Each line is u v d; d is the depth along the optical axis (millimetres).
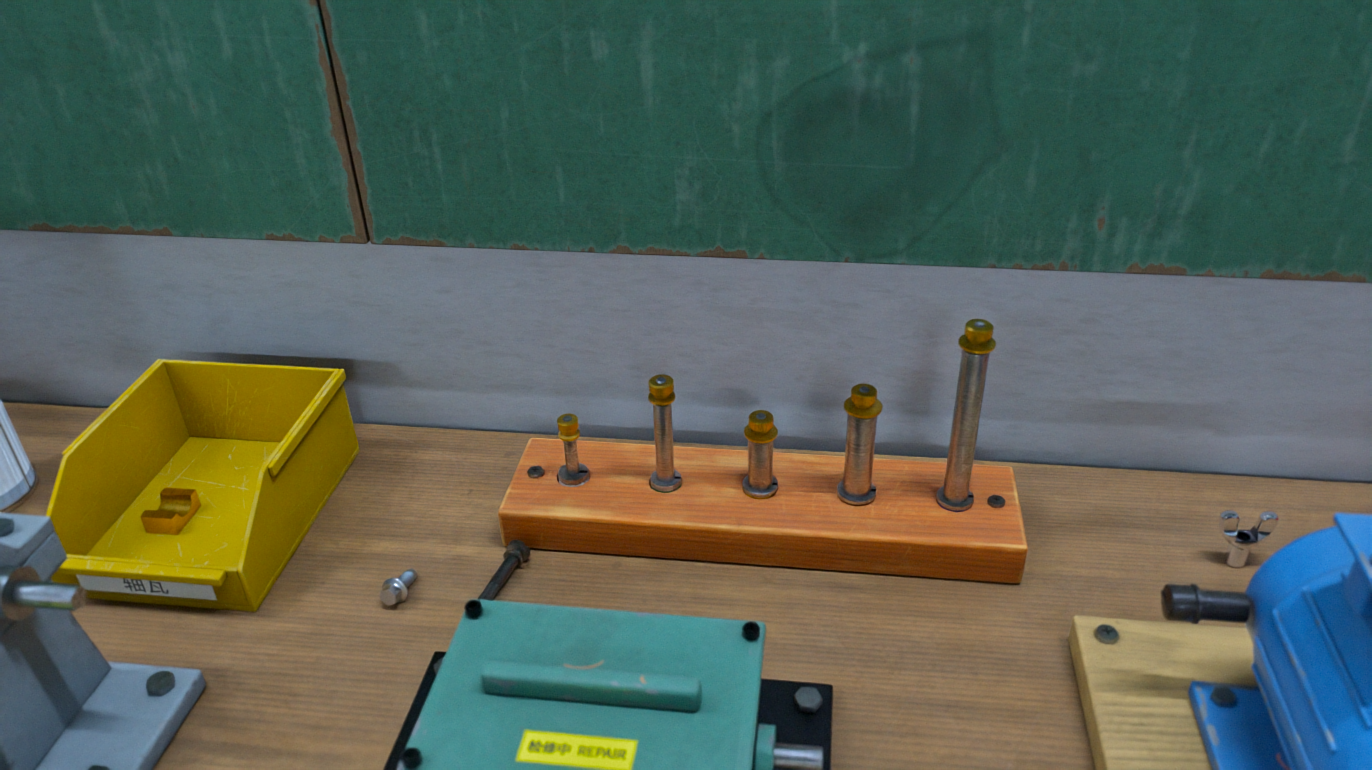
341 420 736
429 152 642
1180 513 693
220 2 607
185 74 634
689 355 736
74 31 628
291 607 640
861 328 707
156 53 629
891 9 562
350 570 665
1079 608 625
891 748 547
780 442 767
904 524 645
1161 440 725
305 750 554
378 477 743
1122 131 582
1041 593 636
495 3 587
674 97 604
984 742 549
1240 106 567
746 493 673
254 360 787
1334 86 555
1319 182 584
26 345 807
